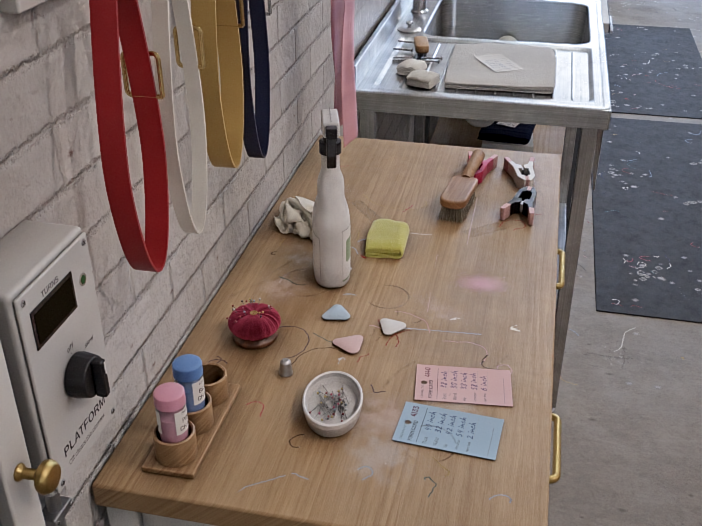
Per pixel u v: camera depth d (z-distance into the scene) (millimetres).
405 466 1034
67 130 882
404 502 985
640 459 2307
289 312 1313
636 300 2955
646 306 2924
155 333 1157
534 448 1061
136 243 896
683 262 3171
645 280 3065
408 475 1021
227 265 1414
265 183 1571
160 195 943
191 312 1279
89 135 927
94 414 862
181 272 1224
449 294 1356
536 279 1395
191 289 1269
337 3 1570
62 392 795
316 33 1808
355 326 1282
